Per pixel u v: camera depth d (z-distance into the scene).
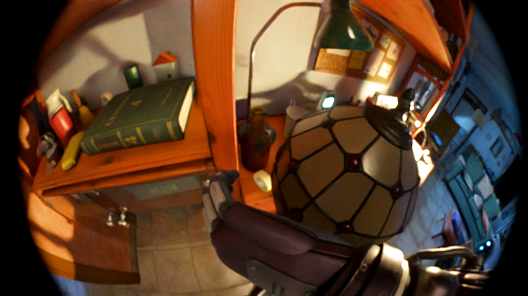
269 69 0.459
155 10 0.184
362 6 0.309
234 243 0.068
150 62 0.288
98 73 0.202
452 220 0.670
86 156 0.149
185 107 0.244
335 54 0.465
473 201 0.730
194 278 0.649
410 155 0.090
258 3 0.275
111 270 0.302
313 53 0.452
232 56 0.134
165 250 0.721
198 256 0.760
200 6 0.081
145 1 0.147
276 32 0.362
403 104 0.084
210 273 0.699
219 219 0.081
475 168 0.885
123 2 0.107
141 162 0.188
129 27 0.176
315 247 0.058
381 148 0.092
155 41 0.252
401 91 0.728
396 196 0.081
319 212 0.103
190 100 0.283
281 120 0.591
